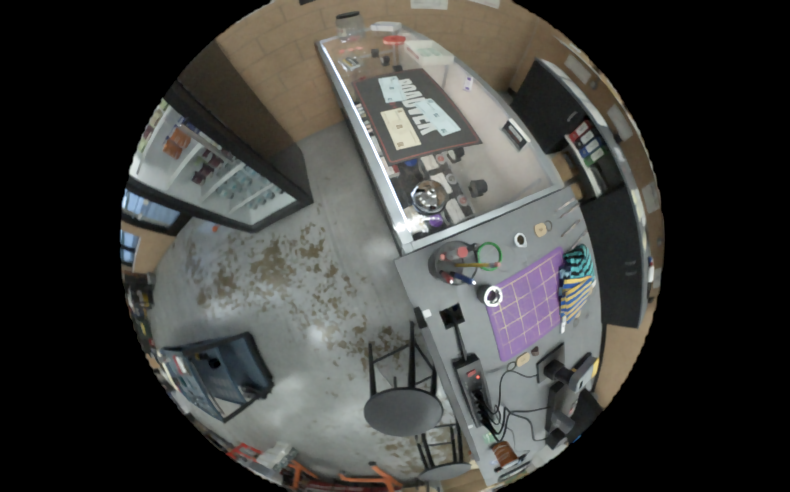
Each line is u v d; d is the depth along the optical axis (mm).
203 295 1431
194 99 234
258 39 400
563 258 412
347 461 1086
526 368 379
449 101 494
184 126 246
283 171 1001
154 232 1082
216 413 417
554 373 305
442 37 829
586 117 646
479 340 404
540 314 397
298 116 1291
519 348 388
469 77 513
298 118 1313
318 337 1335
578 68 410
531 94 1009
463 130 476
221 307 1402
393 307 1344
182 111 206
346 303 1363
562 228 427
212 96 333
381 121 491
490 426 264
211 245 1499
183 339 1363
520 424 336
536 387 362
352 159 1513
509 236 434
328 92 1180
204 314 1401
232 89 468
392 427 555
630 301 536
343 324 1343
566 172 1198
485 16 505
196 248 1513
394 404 576
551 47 489
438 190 407
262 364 1213
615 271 766
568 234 423
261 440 1111
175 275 1498
